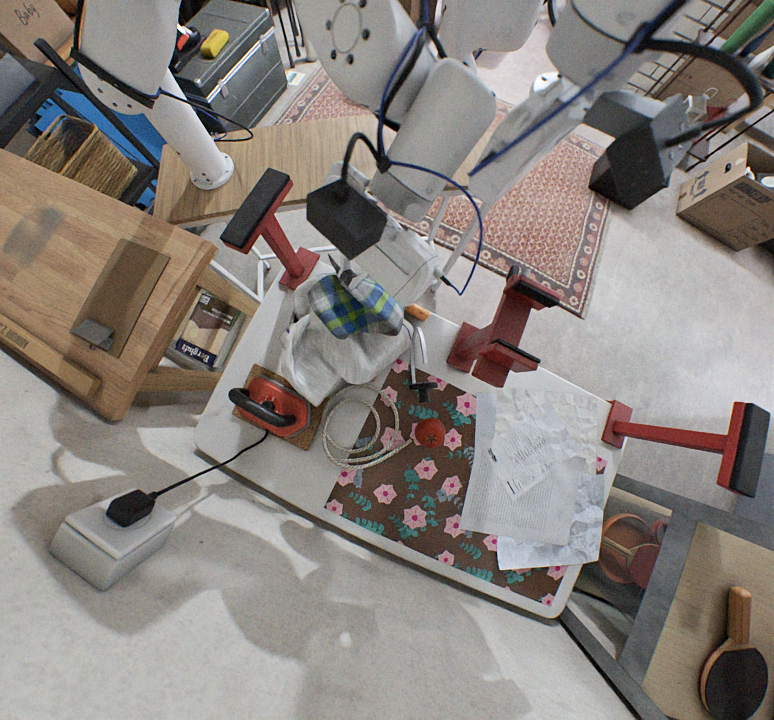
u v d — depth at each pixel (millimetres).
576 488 506
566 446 521
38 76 606
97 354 471
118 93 316
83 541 216
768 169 1204
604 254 1428
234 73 1240
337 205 207
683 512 392
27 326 479
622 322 1360
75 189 536
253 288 1375
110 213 523
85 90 682
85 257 506
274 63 1425
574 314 1362
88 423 426
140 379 483
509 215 1452
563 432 526
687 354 1332
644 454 1241
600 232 1445
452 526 498
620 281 1401
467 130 193
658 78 1393
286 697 203
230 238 337
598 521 498
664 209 1493
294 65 1648
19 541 208
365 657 274
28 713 125
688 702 321
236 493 479
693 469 1225
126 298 487
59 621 174
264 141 611
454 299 1370
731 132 1633
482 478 513
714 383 1304
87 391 441
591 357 1325
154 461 436
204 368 1294
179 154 496
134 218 521
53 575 200
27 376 443
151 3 248
